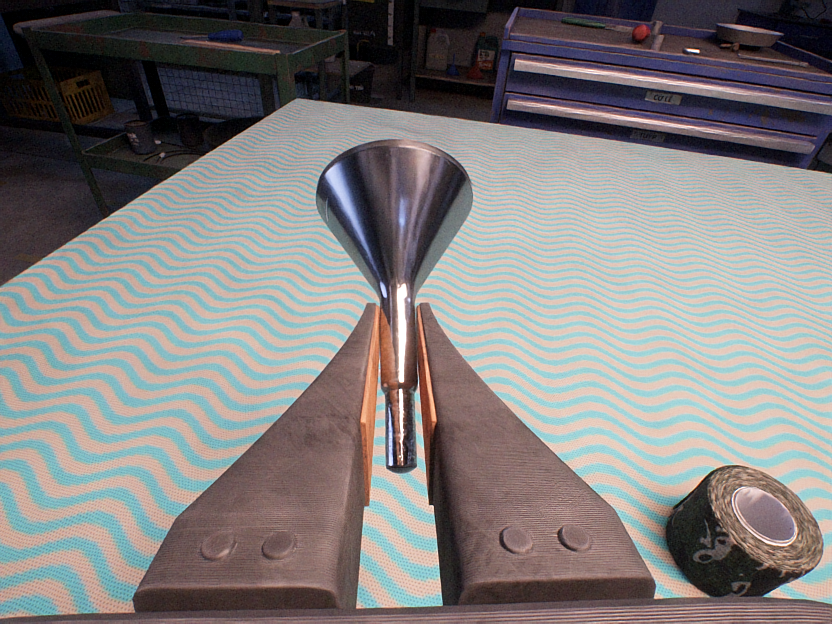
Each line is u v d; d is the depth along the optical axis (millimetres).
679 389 357
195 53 1034
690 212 616
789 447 319
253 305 401
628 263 500
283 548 60
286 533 62
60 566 229
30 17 2792
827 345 412
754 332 420
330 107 875
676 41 1025
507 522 65
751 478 240
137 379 328
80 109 2877
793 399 356
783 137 854
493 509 67
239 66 1031
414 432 138
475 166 688
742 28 1069
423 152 151
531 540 61
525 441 83
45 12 2750
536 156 741
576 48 841
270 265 450
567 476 74
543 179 668
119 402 311
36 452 277
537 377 357
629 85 840
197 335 367
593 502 69
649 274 485
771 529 235
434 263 165
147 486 266
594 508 67
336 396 98
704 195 666
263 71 1027
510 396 340
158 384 326
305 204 556
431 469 97
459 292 437
